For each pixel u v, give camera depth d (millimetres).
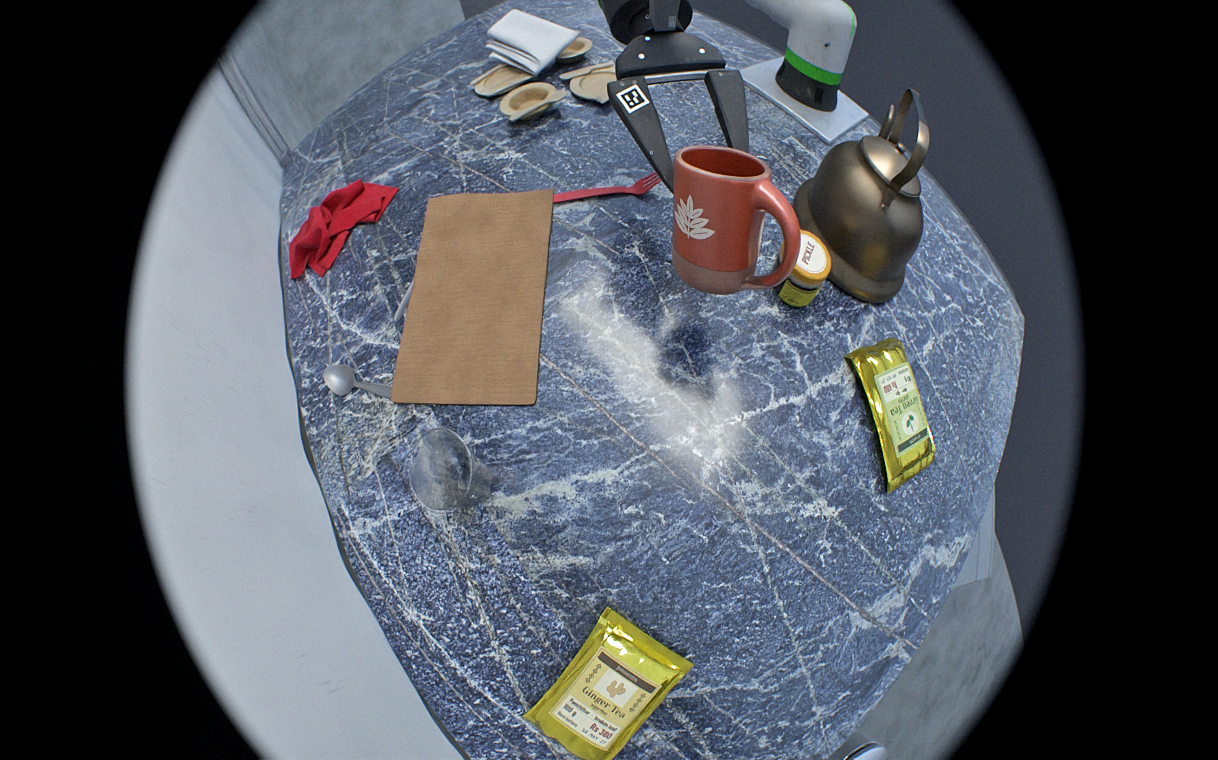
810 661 305
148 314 129
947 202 502
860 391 400
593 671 307
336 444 429
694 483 386
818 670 299
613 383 428
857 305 437
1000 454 334
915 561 320
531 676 329
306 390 461
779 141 547
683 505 380
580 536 378
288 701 139
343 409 444
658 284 463
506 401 426
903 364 373
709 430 403
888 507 350
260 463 301
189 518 139
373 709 233
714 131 557
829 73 485
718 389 416
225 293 330
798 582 340
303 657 198
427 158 597
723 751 279
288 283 546
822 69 483
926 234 473
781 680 303
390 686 285
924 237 471
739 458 390
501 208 514
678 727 298
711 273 305
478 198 512
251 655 134
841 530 351
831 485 369
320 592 292
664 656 317
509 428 420
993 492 700
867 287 418
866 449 376
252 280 430
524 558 374
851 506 358
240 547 202
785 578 343
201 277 264
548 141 571
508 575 368
